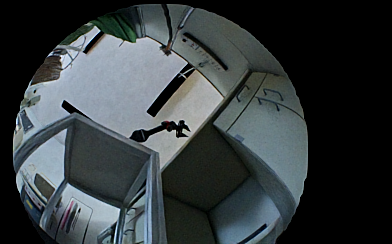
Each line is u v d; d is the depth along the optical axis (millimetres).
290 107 166
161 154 3229
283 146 191
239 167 778
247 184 809
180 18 357
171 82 2331
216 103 2642
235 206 793
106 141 524
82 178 622
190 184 810
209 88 2464
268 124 272
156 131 957
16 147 847
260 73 363
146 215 278
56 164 2271
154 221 245
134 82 2346
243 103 438
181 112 2736
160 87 2441
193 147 677
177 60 2135
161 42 972
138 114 2706
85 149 535
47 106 2211
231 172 793
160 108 2604
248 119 375
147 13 367
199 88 2468
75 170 593
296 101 112
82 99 2375
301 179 80
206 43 557
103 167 590
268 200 538
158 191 346
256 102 359
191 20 335
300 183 80
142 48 1941
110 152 551
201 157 711
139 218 660
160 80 2363
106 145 533
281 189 185
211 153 703
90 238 1629
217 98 2580
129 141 521
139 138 907
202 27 371
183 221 704
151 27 663
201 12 167
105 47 1785
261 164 285
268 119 277
